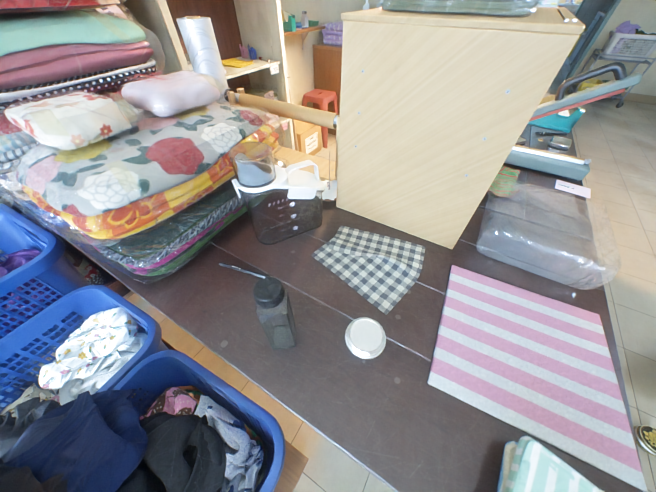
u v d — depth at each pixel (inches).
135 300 52.94
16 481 13.93
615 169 91.45
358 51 17.87
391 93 18.53
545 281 22.31
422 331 19.05
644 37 119.65
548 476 12.09
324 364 17.37
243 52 68.68
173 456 17.81
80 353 25.26
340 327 19.25
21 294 24.75
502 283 21.90
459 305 20.40
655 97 140.51
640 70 137.39
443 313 19.88
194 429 20.02
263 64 61.57
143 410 24.10
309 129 88.60
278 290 13.21
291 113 30.81
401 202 24.42
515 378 16.65
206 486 17.25
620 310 51.65
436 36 15.17
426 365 17.35
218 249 24.89
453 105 17.01
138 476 16.91
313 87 102.22
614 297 53.81
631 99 145.44
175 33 42.14
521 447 12.91
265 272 23.02
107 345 26.17
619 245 64.62
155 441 18.37
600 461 13.72
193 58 31.65
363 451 14.14
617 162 95.09
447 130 18.19
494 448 14.24
